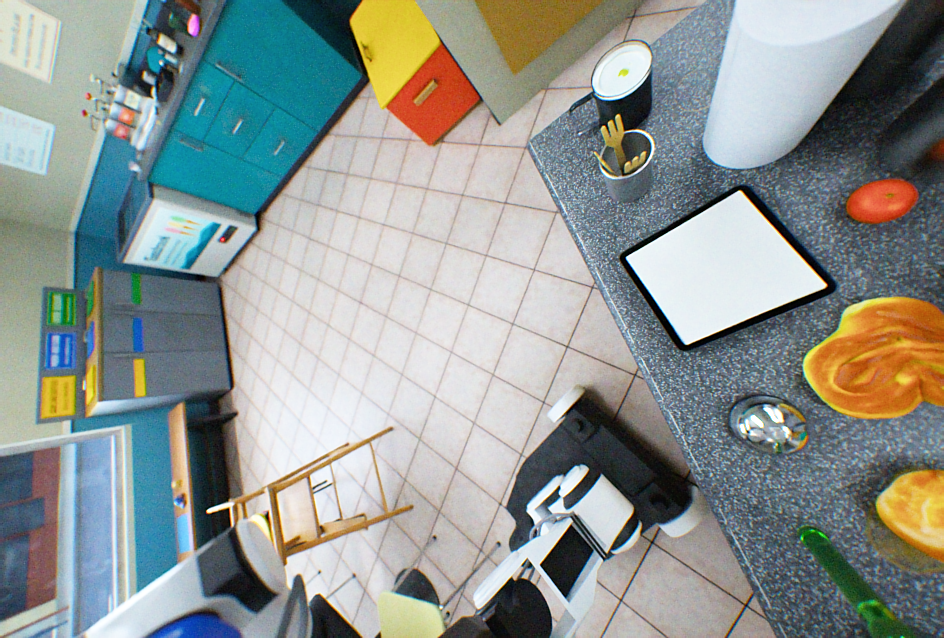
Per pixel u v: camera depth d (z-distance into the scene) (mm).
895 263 379
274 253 3010
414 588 1831
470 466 1683
